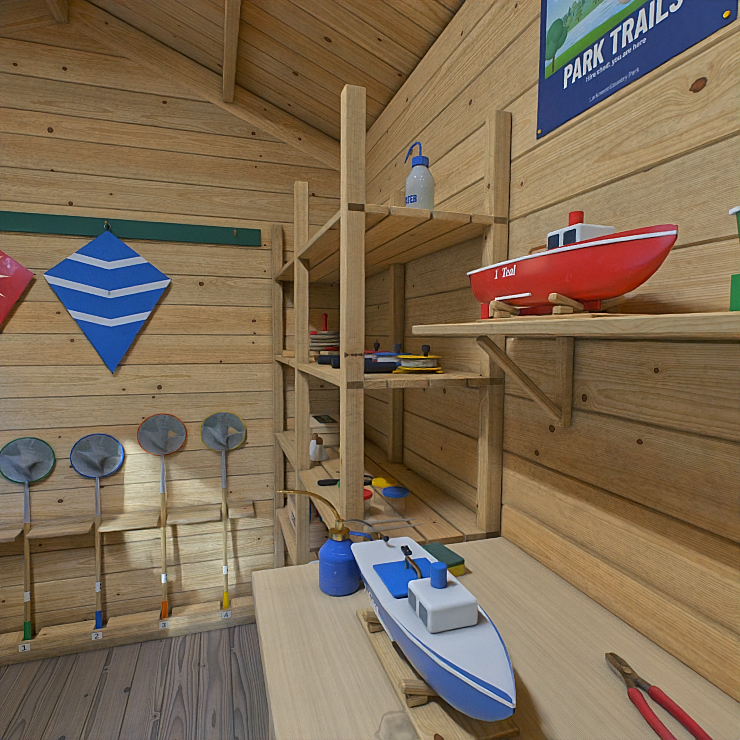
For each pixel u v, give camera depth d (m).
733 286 0.521
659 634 0.744
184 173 2.197
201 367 2.279
